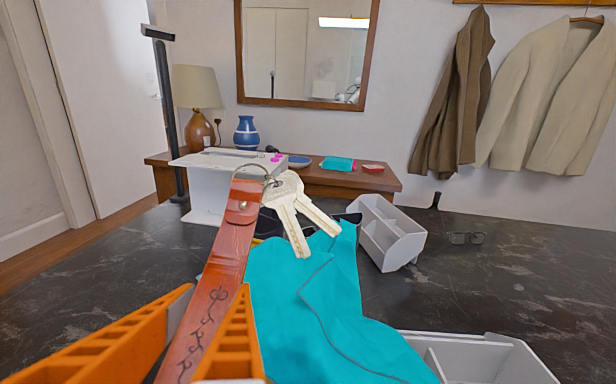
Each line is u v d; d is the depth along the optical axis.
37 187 1.723
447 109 1.166
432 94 1.240
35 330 0.403
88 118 1.902
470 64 1.093
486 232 0.808
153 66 2.495
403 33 1.167
